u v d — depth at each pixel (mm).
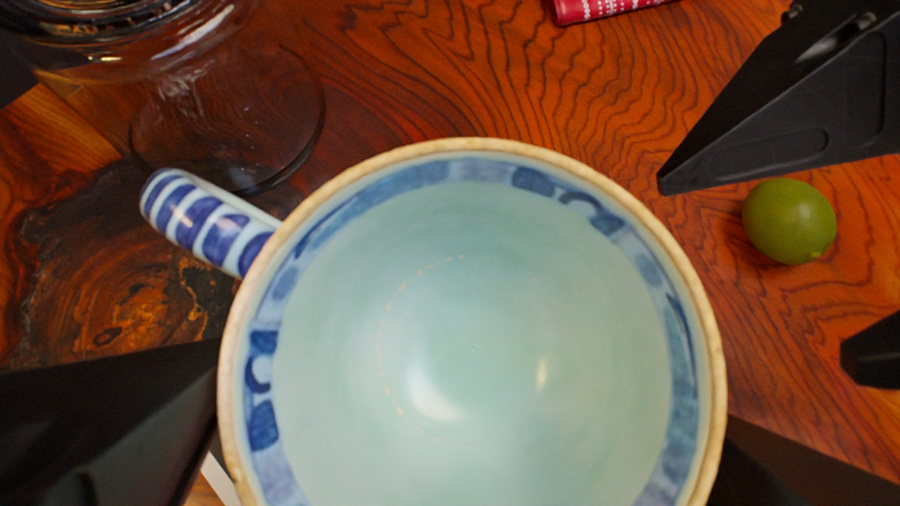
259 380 90
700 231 464
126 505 62
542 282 138
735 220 468
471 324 145
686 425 86
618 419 108
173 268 449
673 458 86
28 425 58
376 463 118
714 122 142
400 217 104
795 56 138
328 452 104
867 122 137
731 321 436
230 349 84
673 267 84
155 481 69
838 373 423
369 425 127
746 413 412
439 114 503
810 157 140
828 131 136
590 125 500
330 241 94
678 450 86
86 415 63
